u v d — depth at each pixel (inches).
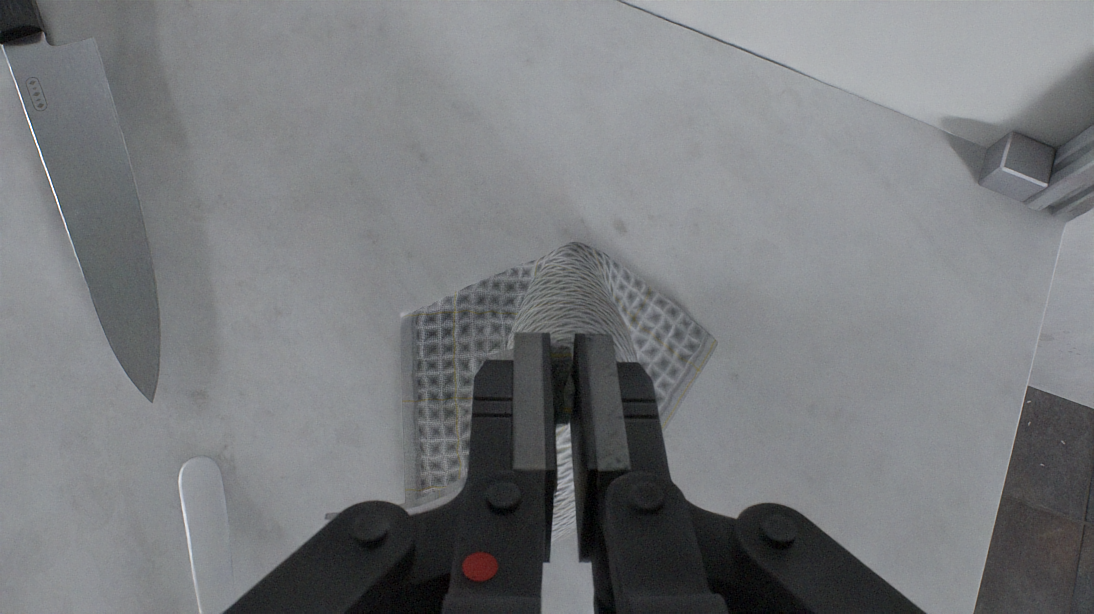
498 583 4.57
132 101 19.78
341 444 18.31
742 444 19.10
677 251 20.09
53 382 18.08
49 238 18.83
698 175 20.62
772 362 19.63
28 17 19.31
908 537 18.92
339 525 4.82
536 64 20.96
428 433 18.43
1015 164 20.28
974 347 20.17
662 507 5.05
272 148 19.81
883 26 19.05
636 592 4.57
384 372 18.77
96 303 18.20
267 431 18.23
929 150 21.37
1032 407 53.96
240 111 19.96
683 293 19.85
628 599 4.36
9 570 17.11
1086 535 52.25
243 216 19.35
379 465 18.27
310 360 18.69
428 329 18.78
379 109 20.29
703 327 19.69
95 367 18.24
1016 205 21.21
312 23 20.69
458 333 18.86
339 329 18.91
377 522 4.78
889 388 19.73
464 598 4.29
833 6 19.06
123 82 19.88
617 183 20.38
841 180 20.94
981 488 19.35
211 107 19.92
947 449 19.50
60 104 19.18
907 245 20.67
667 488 5.17
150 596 17.23
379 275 19.30
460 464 18.33
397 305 19.16
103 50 20.03
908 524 18.99
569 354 6.51
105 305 18.21
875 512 18.99
